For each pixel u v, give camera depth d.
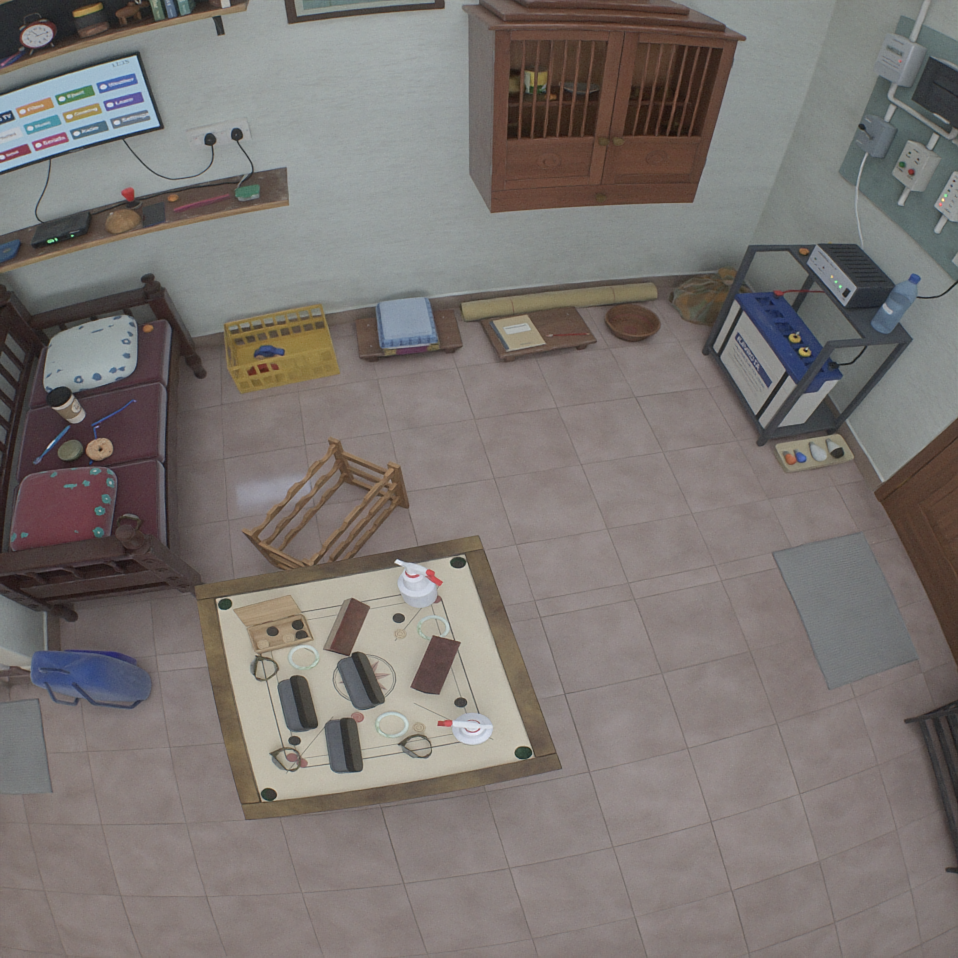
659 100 1.808
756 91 1.918
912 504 2.191
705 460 2.494
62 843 1.677
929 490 2.080
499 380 2.693
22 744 1.857
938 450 1.988
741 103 1.976
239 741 1.479
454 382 2.687
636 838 1.764
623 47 1.452
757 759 1.889
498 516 2.368
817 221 2.244
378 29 1.530
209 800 1.814
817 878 1.638
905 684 1.997
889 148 1.663
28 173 1.688
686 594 2.208
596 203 2.074
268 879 1.676
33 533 1.699
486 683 1.588
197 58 1.482
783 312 2.326
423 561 1.755
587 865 1.719
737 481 2.445
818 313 2.466
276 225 2.252
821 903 1.582
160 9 1.160
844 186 1.999
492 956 1.544
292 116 1.798
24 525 1.713
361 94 1.770
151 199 1.927
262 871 1.690
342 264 2.528
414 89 1.788
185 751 1.900
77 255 2.113
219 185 1.948
